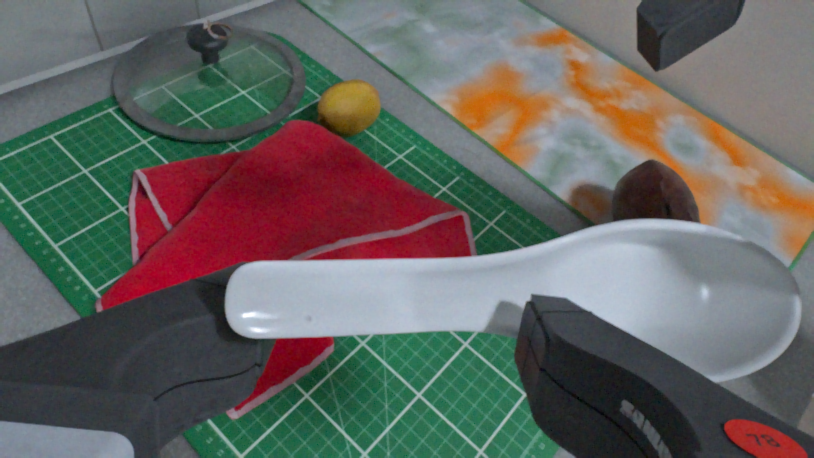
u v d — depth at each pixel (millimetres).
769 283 138
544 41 625
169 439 97
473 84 557
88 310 351
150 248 366
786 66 513
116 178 419
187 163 420
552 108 551
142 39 522
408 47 581
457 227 433
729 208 496
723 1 120
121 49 512
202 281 109
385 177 436
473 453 329
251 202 391
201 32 458
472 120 522
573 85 580
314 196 408
